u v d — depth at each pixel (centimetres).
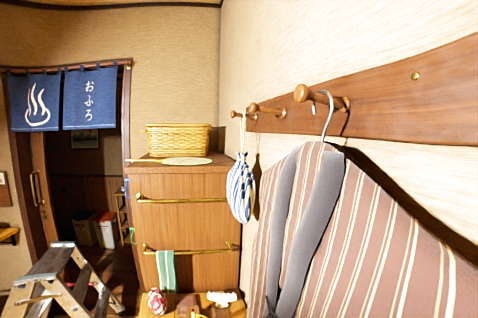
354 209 16.3
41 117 108.0
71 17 108.1
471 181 12.0
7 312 82.2
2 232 109.7
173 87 129.2
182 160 85.3
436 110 12.8
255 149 66.2
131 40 119.4
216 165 76.4
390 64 16.6
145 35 120.7
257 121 58.4
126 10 115.1
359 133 22.2
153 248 75.1
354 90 22.4
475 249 11.8
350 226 16.3
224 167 75.4
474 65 10.8
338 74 27.4
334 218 18.4
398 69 15.8
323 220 19.0
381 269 12.2
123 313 142.6
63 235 261.1
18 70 101.0
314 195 21.2
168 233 75.4
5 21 101.1
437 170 14.0
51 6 103.9
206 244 78.7
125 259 233.2
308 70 35.2
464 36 12.3
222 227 78.9
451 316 8.8
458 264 9.0
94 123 119.3
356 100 22.3
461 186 12.5
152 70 125.2
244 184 55.8
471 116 10.9
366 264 13.6
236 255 81.7
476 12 11.8
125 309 143.8
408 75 14.8
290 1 38.1
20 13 102.0
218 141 138.5
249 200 54.8
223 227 78.9
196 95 132.5
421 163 15.5
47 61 109.0
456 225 12.7
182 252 71.7
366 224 14.7
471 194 12.0
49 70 105.3
